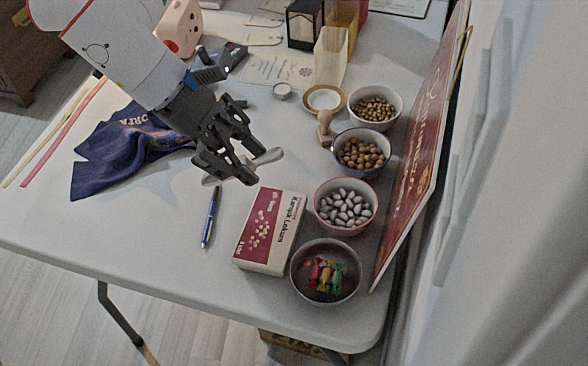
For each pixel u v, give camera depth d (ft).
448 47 2.247
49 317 4.935
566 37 0.281
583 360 0.363
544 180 0.304
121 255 2.526
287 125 3.074
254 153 2.409
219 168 2.088
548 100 0.305
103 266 2.489
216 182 2.253
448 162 1.706
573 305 0.313
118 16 1.816
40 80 7.508
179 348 4.664
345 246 2.329
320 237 2.525
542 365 0.390
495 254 0.398
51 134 3.145
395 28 3.674
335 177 2.555
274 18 3.843
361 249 2.465
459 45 2.709
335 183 2.571
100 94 3.377
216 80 1.914
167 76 1.931
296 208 2.512
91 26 1.764
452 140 1.736
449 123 2.136
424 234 2.276
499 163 0.432
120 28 1.815
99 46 1.805
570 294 0.315
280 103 3.211
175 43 3.395
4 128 6.846
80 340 4.762
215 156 2.078
